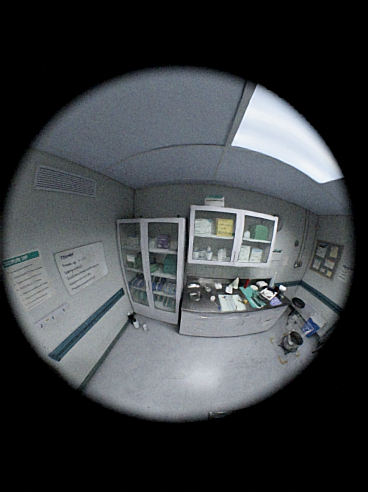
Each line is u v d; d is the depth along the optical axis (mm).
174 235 945
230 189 1066
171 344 970
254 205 1034
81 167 425
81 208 567
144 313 1388
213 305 941
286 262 1050
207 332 999
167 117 227
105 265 923
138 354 730
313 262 731
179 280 1049
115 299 1027
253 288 1101
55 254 358
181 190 1212
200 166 723
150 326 1276
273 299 794
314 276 651
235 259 965
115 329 910
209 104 131
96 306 713
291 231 926
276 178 516
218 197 930
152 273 1112
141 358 678
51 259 326
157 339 1039
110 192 878
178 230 922
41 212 222
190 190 1188
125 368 472
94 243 764
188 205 1245
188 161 659
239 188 1030
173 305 1184
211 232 965
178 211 1293
